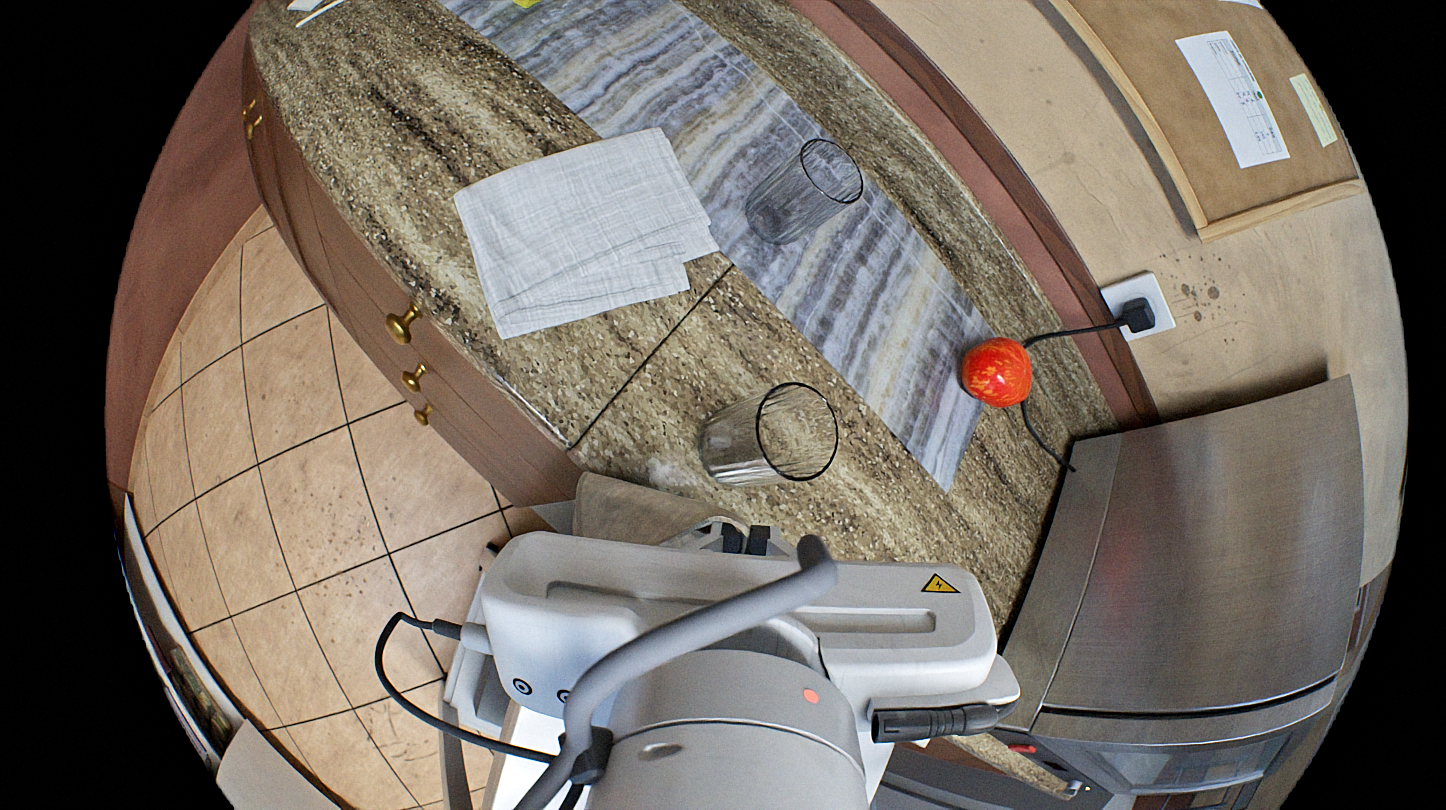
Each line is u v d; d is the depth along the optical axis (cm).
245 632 69.8
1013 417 67.7
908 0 43.6
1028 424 68.2
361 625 92.2
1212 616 36.1
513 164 40.0
